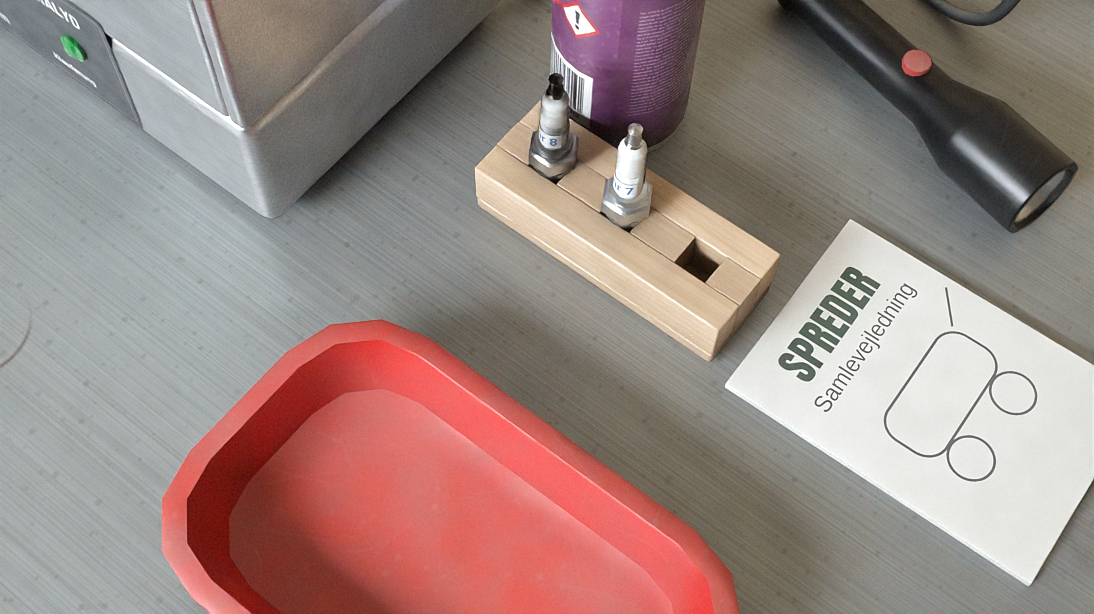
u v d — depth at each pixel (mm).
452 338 616
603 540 565
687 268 625
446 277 630
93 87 647
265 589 555
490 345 615
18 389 601
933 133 642
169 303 622
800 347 612
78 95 674
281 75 561
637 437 595
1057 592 566
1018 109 680
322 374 583
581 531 568
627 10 569
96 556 566
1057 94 685
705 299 591
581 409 601
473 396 570
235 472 567
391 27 612
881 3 710
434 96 678
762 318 623
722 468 589
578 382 607
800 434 594
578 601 557
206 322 618
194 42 527
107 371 605
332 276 630
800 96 681
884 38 661
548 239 625
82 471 584
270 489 577
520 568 563
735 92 682
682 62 615
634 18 573
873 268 632
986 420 597
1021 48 698
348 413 593
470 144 665
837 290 626
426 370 579
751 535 575
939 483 583
